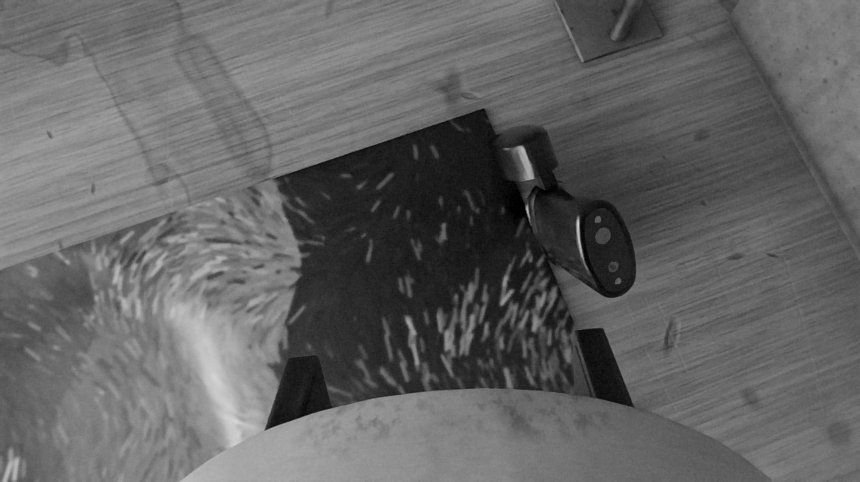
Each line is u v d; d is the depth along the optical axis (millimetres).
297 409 83
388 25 328
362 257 297
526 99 318
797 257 298
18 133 314
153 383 283
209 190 307
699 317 291
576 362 90
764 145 312
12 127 315
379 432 56
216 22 329
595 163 310
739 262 297
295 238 299
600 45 322
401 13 330
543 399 60
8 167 310
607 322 291
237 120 316
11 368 285
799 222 302
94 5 332
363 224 301
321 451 55
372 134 314
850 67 264
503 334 288
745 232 301
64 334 289
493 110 317
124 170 309
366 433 56
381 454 53
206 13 331
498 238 299
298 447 57
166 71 322
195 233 300
